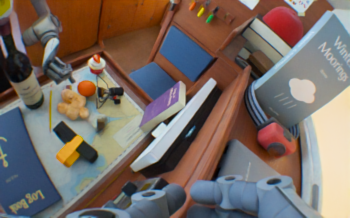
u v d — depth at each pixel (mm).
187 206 84
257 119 206
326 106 237
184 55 1038
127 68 1683
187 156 186
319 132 212
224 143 137
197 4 875
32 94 292
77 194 261
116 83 551
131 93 554
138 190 149
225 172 121
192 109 267
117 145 405
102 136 400
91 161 305
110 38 1884
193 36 988
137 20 2107
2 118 237
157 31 2549
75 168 303
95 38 1582
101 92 445
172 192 69
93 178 310
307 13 567
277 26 461
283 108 230
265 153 180
